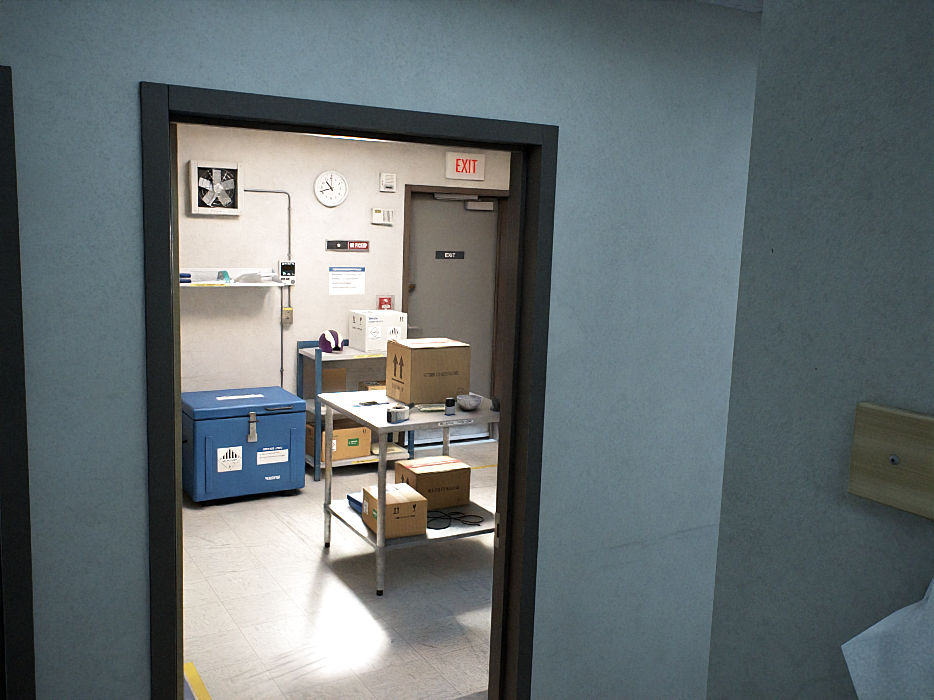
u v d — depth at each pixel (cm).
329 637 385.4
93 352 174.3
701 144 247.2
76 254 170.1
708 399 263.6
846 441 76.4
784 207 80.9
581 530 245.8
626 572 256.9
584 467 243.0
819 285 78.0
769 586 84.4
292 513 541.8
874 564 74.6
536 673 245.0
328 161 620.7
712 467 268.8
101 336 174.6
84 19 165.1
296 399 571.3
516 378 233.0
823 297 77.7
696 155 246.9
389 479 618.5
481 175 679.9
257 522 524.1
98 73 167.5
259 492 561.4
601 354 240.1
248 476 556.1
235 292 600.9
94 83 167.5
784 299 81.4
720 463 270.3
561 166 224.3
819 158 77.5
